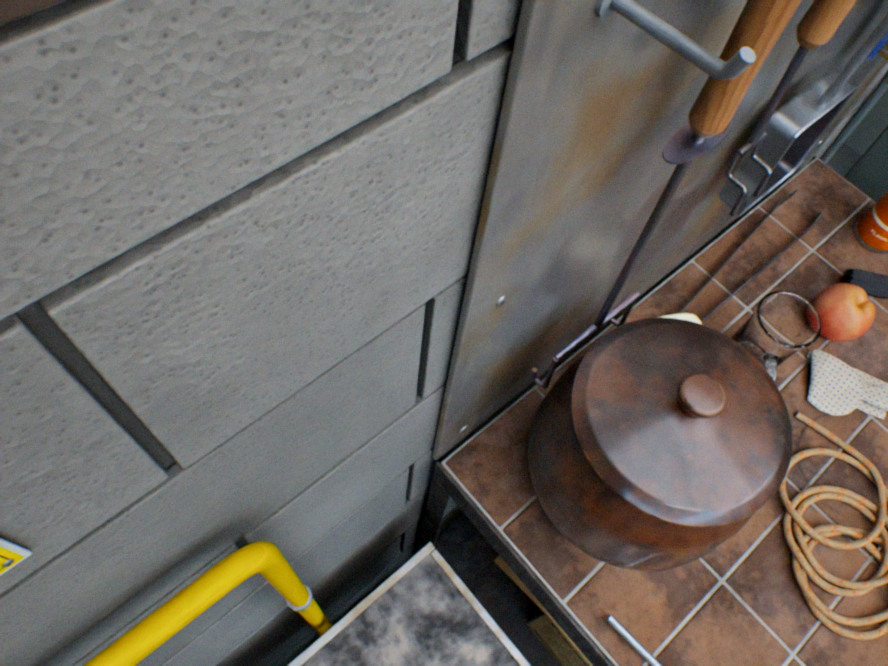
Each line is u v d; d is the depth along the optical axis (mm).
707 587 827
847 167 2226
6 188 202
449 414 737
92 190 223
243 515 557
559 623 846
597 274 731
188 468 428
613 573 826
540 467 711
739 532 860
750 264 1053
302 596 719
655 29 320
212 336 332
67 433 312
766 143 686
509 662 917
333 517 763
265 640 1030
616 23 358
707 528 632
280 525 645
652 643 793
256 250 305
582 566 826
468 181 396
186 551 528
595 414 622
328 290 376
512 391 882
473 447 884
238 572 504
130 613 544
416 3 263
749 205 776
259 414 433
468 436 960
